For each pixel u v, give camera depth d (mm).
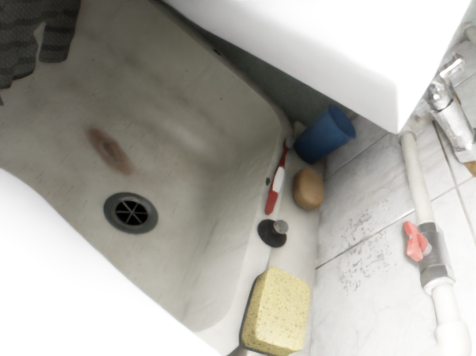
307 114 576
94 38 324
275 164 436
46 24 258
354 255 381
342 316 340
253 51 55
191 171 473
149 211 382
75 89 334
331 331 339
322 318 359
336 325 339
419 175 352
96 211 318
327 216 467
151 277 352
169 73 400
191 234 416
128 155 382
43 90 292
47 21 254
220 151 514
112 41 339
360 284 349
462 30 475
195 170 481
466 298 263
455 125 262
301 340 302
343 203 457
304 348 335
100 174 337
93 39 324
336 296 363
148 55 371
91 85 354
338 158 546
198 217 438
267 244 354
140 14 331
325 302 370
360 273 358
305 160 507
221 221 401
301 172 446
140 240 357
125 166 372
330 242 427
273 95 530
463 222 306
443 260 265
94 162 334
